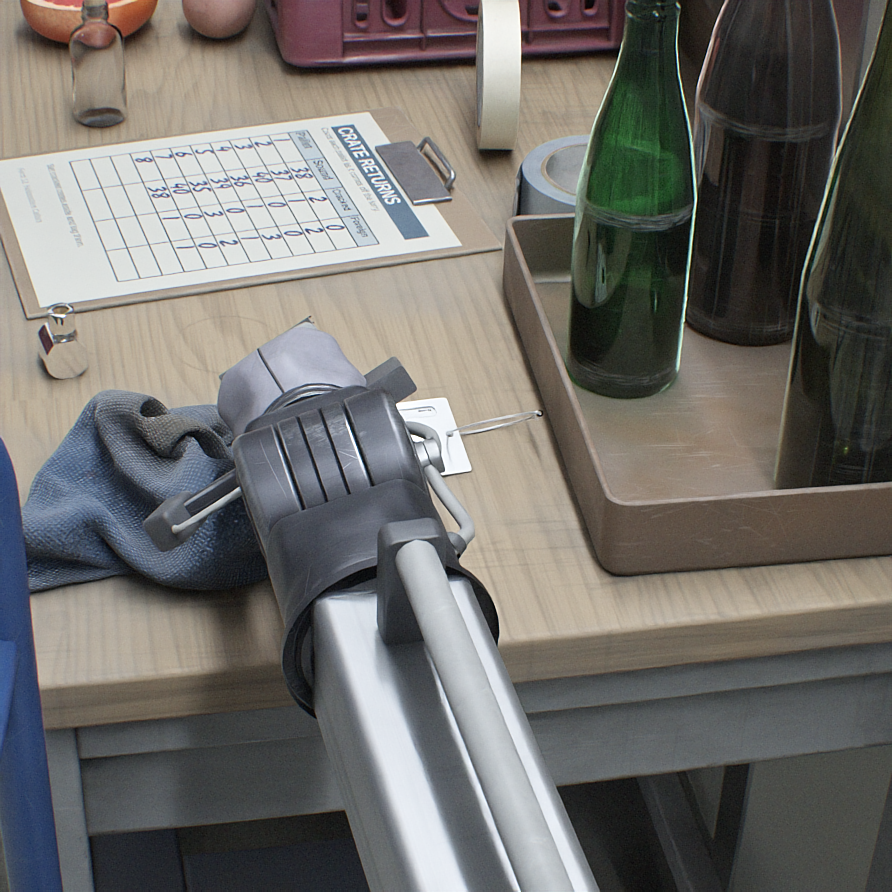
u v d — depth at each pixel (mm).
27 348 1271
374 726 708
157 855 1794
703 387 1247
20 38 1650
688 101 1584
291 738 1138
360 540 783
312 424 849
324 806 1173
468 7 1687
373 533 786
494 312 1320
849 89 1383
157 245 1370
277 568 809
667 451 1191
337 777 759
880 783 1440
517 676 1075
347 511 800
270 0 1680
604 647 1075
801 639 1099
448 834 667
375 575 770
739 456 1189
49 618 1062
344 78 1598
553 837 667
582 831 2062
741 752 1212
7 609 843
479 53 1516
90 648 1044
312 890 1767
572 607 1082
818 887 1586
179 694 1039
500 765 629
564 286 1339
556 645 1068
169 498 996
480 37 1507
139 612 1068
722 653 1093
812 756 1579
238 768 1144
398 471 836
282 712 1086
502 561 1112
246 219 1402
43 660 1035
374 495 811
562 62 1635
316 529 798
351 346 1282
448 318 1312
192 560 1060
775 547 1105
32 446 1186
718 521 1089
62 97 1561
